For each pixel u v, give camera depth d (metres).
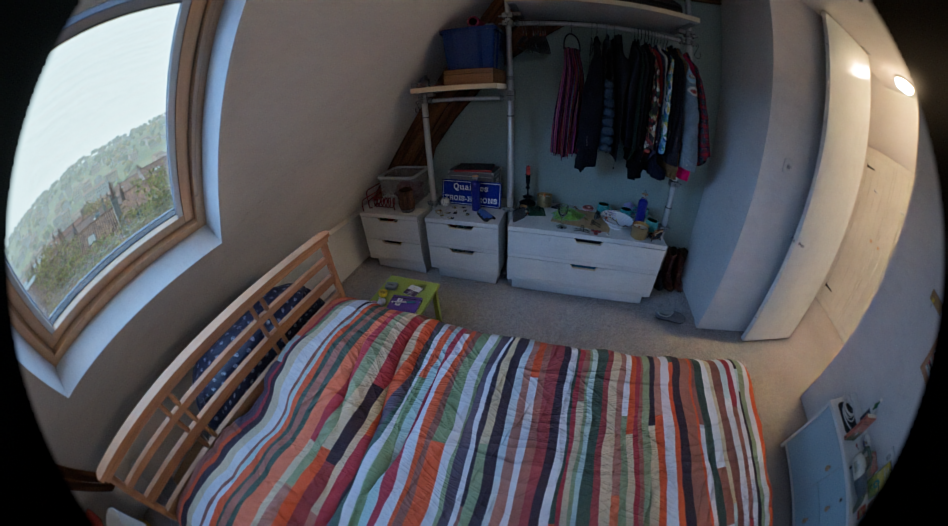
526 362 1.038
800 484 0.390
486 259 2.117
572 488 0.613
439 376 0.999
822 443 0.395
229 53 0.470
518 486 0.641
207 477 0.430
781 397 0.983
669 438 0.680
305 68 0.809
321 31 0.723
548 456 0.710
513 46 1.690
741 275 1.367
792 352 1.224
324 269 2.149
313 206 1.703
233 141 0.730
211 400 0.639
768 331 1.367
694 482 0.515
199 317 1.044
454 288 2.272
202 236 0.929
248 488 0.469
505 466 0.698
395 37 1.122
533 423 0.826
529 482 0.646
